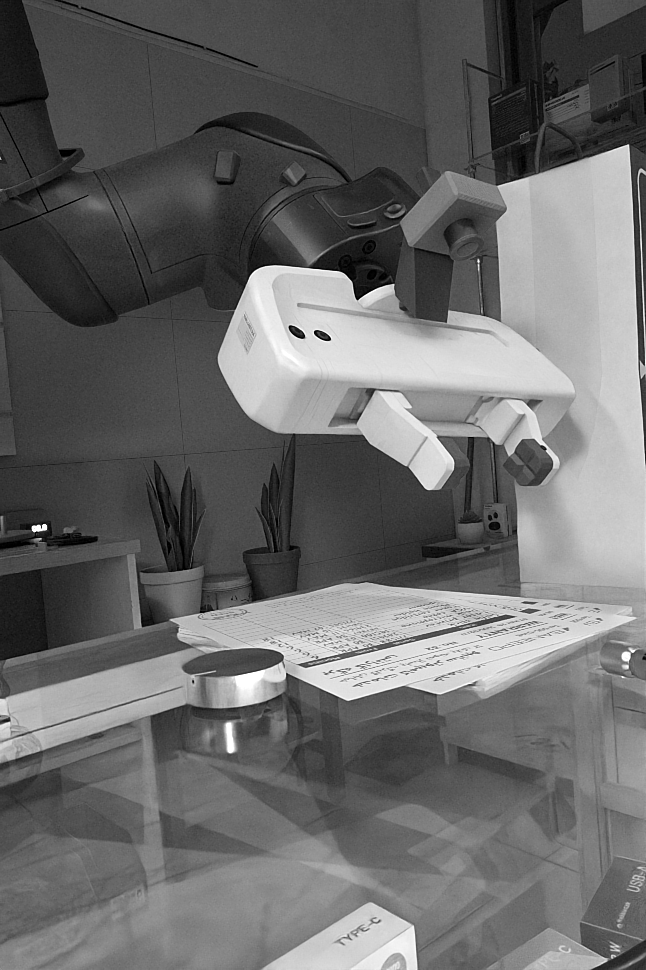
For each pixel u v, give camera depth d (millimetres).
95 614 1734
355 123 2728
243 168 451
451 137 2886
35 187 422
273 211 429
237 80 2399
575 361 497
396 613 446
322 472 2596
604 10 2504
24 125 419
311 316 360
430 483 334
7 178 420
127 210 447
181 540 2097
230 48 2388
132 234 449
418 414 383
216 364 2328
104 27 2115
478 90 2779
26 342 1956
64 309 468
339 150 2676
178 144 470
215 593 2110
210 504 2304
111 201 447
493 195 365
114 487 2105
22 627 1925
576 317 494
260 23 2466
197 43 2310
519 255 515
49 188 430
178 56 2262
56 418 2003
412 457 341
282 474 2223
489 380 385
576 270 492
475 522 2416
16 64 410
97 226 442
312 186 432
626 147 464
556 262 500
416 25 2956
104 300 466
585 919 416
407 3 2925
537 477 370
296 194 428
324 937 323
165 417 2211
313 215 417
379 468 2774
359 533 2703
